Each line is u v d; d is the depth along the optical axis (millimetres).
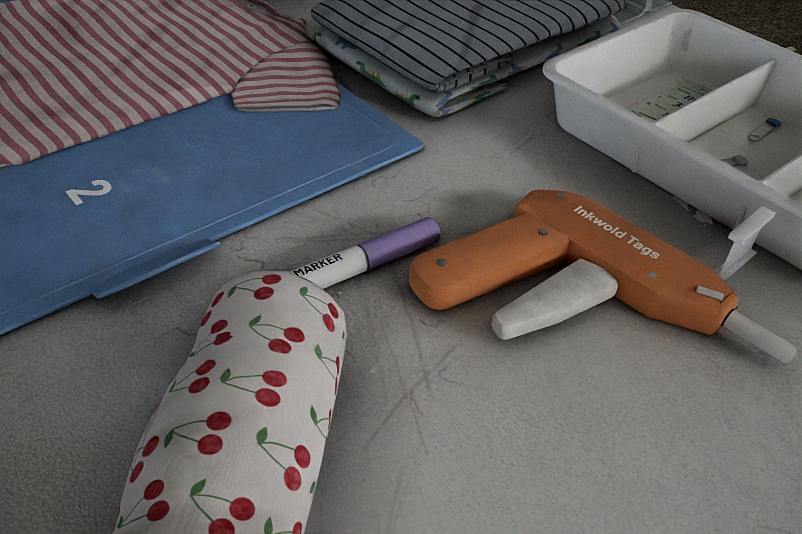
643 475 352
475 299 430
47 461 346
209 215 466
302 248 456
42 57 585
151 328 405
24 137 507
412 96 558
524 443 362
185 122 538
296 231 467
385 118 552
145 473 284
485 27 581
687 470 355
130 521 269
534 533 329
